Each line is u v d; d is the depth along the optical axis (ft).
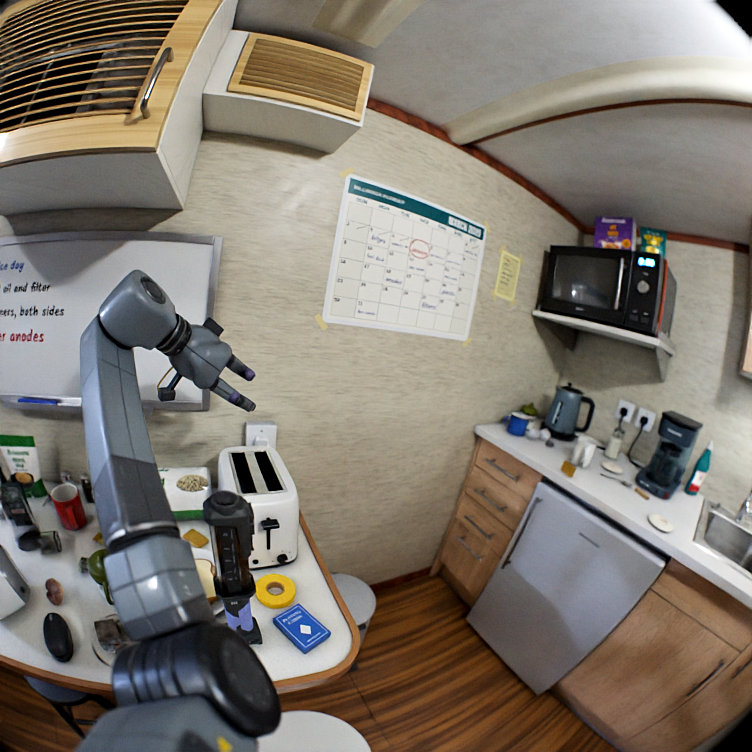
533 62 1.234
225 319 2.435
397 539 4.147
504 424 4.262
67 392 1.923
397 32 1.294
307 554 2.223
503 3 0.770
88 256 1.746
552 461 3.186
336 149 2.248
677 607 1.311
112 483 0.714
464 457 4.190
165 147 1.024
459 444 4.056
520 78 1.474
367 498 3.646
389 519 3.932
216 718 0.308
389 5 0.979
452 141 2.722
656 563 1.648
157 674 0.368
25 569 1.049
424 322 3.250
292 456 3.059
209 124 1.760
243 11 1.030
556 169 2.724
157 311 1.095
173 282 2.131
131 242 1.884
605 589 2.051
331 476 3.328
